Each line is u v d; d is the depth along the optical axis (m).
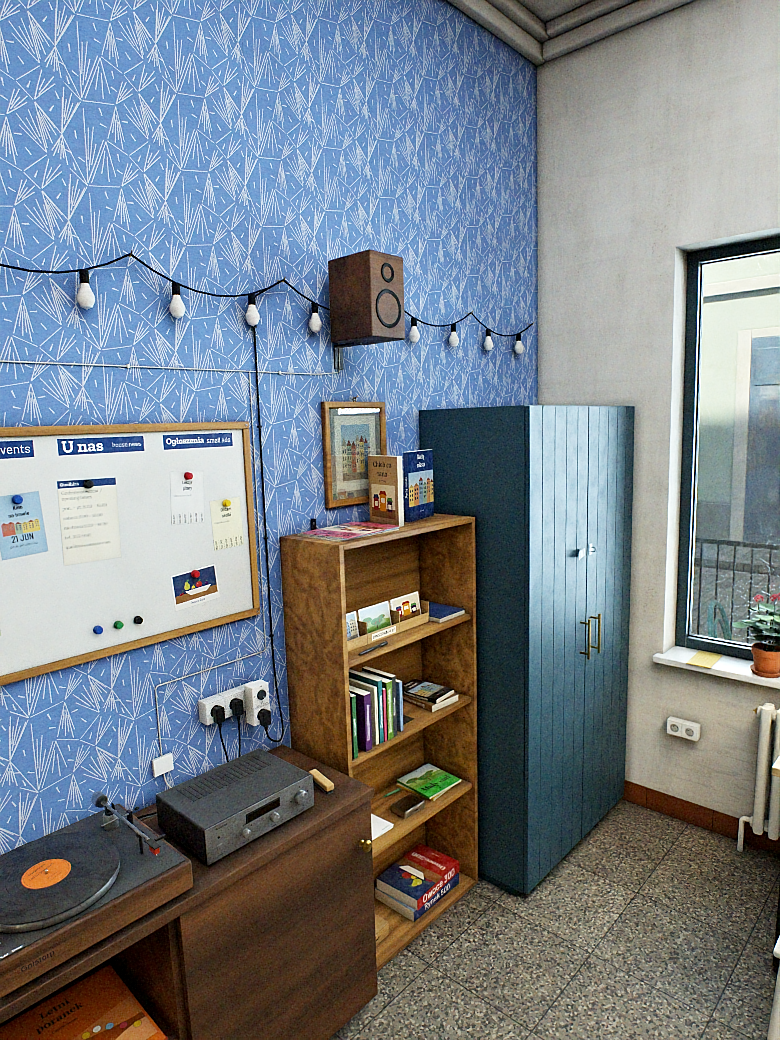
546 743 2.542
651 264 2.801
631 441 2.911
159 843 1.545
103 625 1.712
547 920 2.438
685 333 2.882
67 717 1.673
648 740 3.084
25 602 1.566
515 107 2.925
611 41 2.787
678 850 2.808
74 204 1.588
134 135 1.681
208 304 1.879
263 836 1.704
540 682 2.467
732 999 2.063
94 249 1.632
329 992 1.869
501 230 2.916
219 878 1.545
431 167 2.539
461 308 2.746
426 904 2.477
